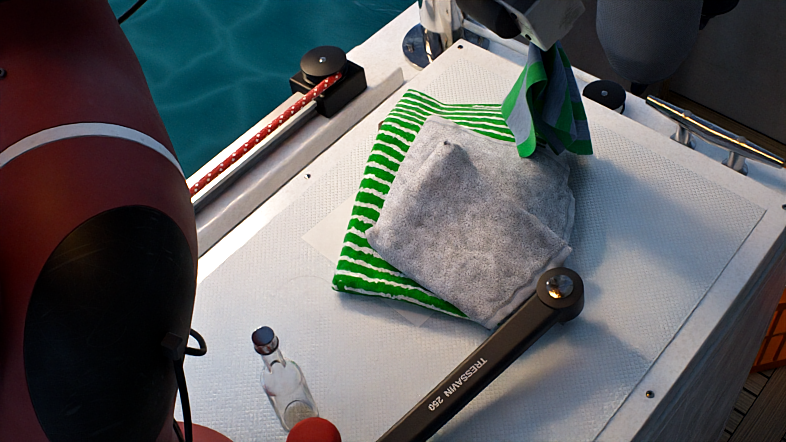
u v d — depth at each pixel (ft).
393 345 2.621
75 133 1.516
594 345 2.541
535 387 2.475
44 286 1.383
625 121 3.117
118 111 1.616
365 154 3.147
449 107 3.149
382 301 2.728
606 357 2.510
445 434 2.413
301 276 2.826
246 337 2.696
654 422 2.490
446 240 2.627
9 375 1.417
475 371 2.393
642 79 4.990
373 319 2.689
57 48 1.662
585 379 2.472
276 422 2.494
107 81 1.678
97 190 1.447
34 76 1.619
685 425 3.019
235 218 3.159
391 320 2.679
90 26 1.726
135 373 1.425
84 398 1.405
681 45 4.731
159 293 1.444
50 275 1.384
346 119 3.392
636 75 4.965
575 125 2.770
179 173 1.654
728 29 6.276
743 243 2.714
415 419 2.347
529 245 2.625
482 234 2.621
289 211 3.012
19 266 1.396
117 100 1.645
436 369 2.551
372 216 2.771
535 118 2.858
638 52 4.761
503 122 2.986
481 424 2.421
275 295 2.788
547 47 2.298
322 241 2.907
